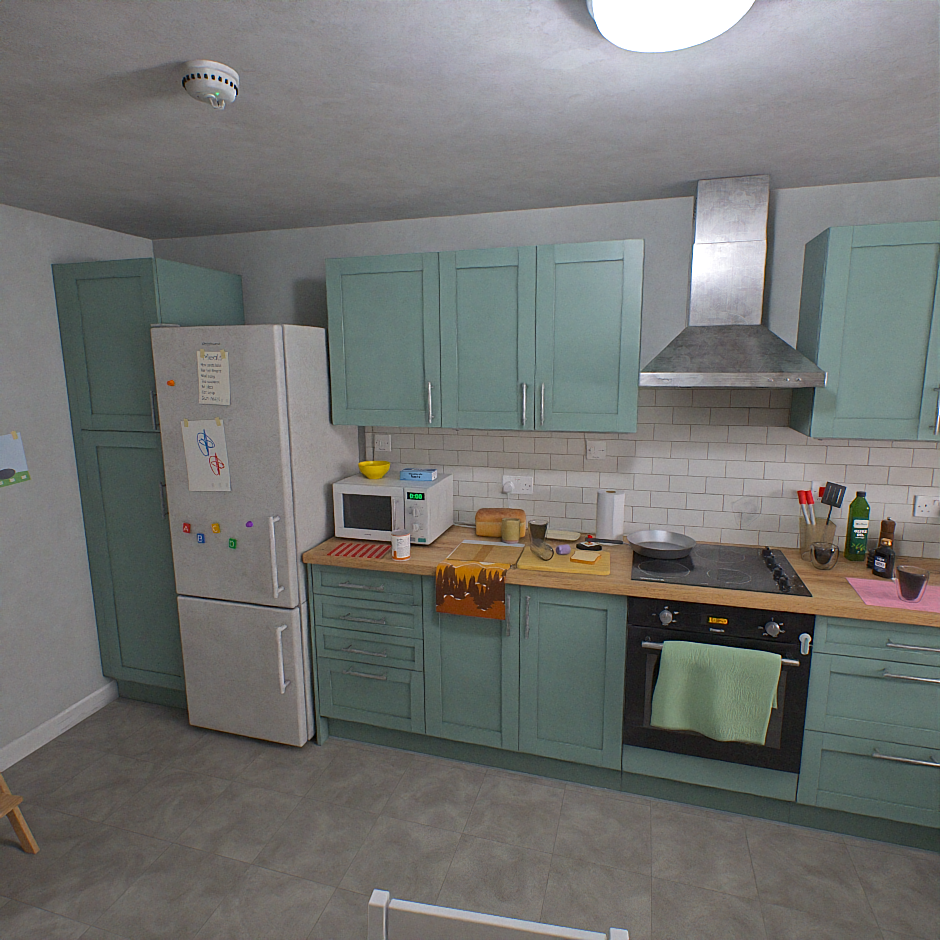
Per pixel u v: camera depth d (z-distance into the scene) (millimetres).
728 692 1994
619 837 2136
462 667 2392
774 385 1996
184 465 2502
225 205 2476
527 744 2358
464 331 2427
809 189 2276
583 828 2179
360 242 2828
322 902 1889
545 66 1326
